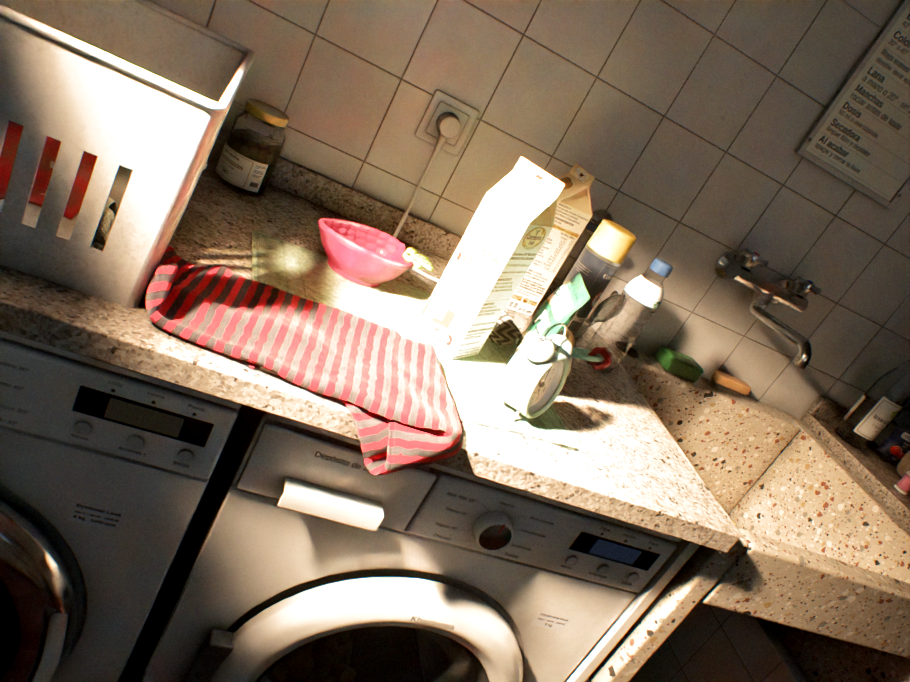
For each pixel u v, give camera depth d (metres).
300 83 1.137
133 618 0.880
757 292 1.417
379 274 0.987
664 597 1.013
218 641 0.891
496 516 0.875
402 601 0.887
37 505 0.774
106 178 0.619
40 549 0.771
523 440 0.851
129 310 0.685
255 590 0.890
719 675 1.534
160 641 0.909
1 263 0.647
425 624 0.903
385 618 0.885
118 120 0.595
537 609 0.997
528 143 1.247
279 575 0.884
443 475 0.846
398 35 1.125
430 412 0.751
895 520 1.357
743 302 1.491
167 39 0.865
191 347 0.682
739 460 1.614
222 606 0.895
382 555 0.896
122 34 0.854
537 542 0.924
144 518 0.806
